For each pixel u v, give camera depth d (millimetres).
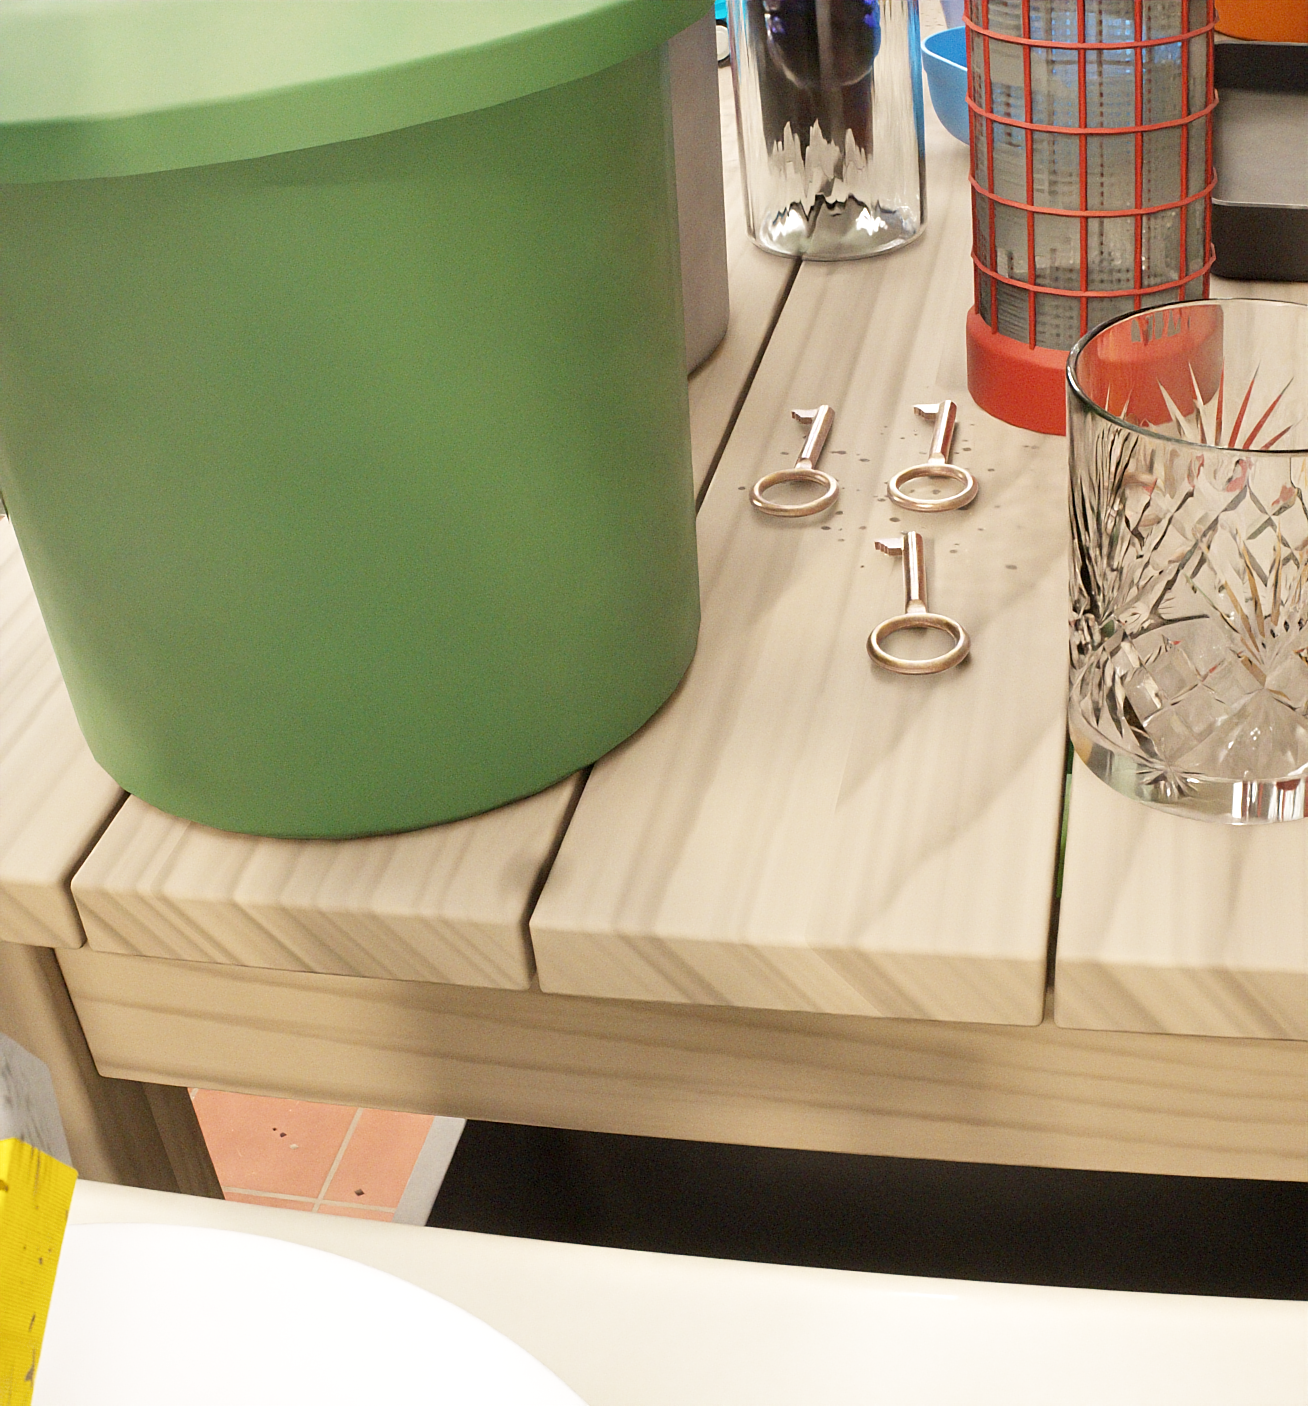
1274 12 919
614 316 421
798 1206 1169
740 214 780
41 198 369
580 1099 497
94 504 413
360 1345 326
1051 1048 455
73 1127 537
